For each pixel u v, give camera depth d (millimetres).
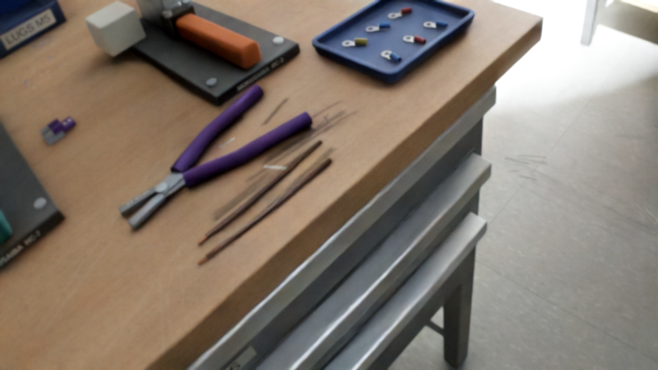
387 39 486
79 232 341
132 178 379
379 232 482
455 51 468
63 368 263
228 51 448
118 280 309
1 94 496
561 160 1530
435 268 595
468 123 474
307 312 440
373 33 496
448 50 470
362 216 393
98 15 496
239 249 323
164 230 338
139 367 264
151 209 345
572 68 1866
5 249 317
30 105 472
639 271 1227
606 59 1897
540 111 1700
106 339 277
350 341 534
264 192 356
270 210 343
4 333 280
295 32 517
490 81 465
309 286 424
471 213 650
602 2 2228
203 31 470
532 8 2210
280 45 477
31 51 563
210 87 437
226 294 299
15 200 353
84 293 302
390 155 380
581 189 1441
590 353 1086
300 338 429
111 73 497
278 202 347
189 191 364
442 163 527
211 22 527
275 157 383
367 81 444
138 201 350
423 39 468
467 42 478
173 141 407
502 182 1485
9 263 322
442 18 508
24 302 297
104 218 350
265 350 410
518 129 1643
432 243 596
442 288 694
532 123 1659
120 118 437
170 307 293
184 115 431
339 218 361
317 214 341
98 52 535
